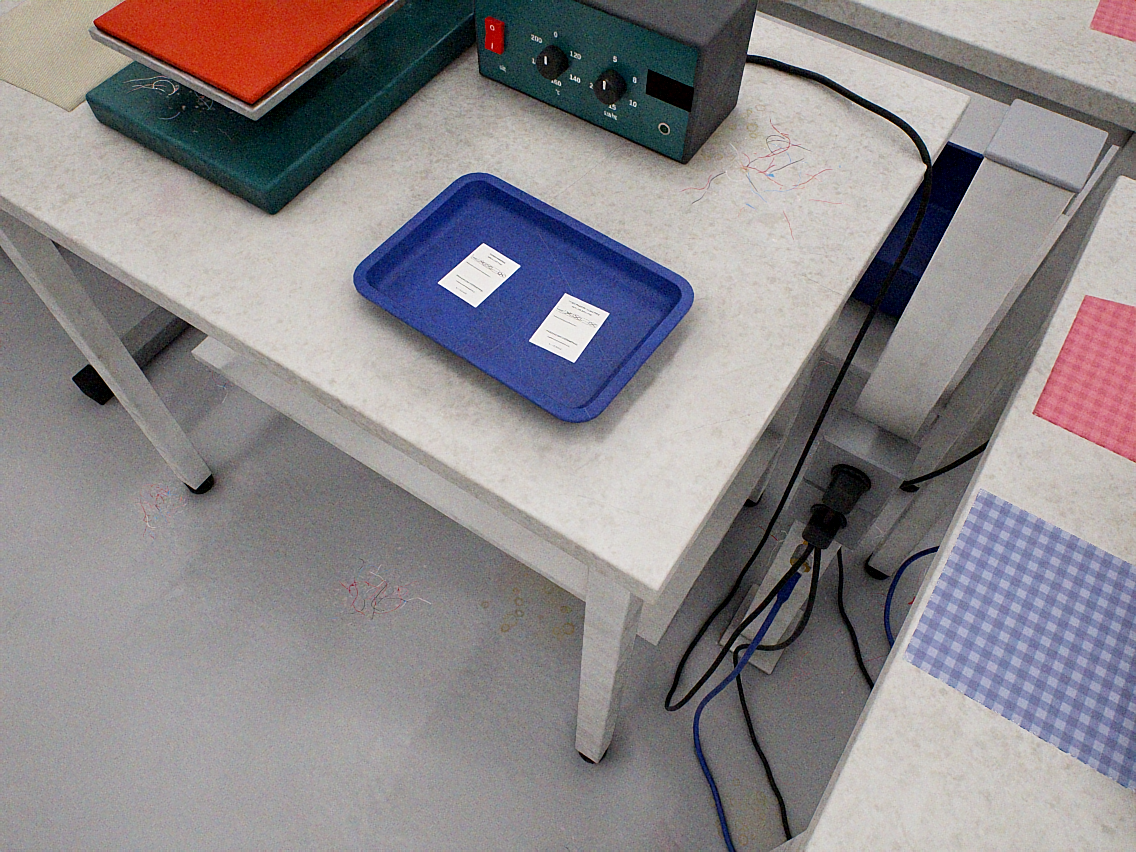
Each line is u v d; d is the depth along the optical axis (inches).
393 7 30.21
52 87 32.64
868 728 21.59
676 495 24.03
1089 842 20.30
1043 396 26.76
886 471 31.77
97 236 28.80
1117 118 33.79
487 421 25.21
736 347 26.71
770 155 31.21
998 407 39.94
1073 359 27.53
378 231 29.06
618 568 22.97
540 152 31.15
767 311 27.46
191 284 27.77
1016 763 21.20
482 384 25.89
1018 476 25.37
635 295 27.49
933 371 29.10
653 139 30.70
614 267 27.83
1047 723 21.65
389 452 50.11
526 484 24.15
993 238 24.22
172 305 27.93
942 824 20.47
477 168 30.69
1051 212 22.72
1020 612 23.15
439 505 48.39
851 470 32.73
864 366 53.68
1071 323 28.36
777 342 26.83
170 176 30.30
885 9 35.86
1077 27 35.37
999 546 24.14
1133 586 23.57
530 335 26.61
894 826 20.43
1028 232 23.50
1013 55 34.37
